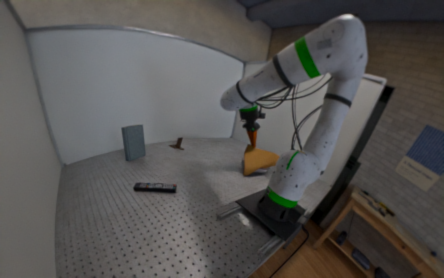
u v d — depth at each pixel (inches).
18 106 10.59
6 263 6.48
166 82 34.53
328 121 12.32
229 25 34.42
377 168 36.97
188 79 36.53
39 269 10.61
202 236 18.57
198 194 25.04
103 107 31.42
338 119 11.30
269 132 48.51
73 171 32.16
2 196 7.55
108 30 16.74
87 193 24.65
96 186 26.35
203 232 19.04
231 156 41.76
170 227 19.38
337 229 67.21
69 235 17.63
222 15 29.97
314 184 35.36
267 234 19.36
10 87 8.06
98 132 35.62
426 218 21.72
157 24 28.14
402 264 33.98
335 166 33.57
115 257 15.86
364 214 37.46
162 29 30.32
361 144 45.29
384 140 29.28
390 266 40.12
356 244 57.76
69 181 28.33
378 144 32.39
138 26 26.70
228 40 40.76
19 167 11.01
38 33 10.12
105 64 23.13
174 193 24.91
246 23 34.42
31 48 11.47
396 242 27.13
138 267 15.22
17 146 10.74
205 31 35.13
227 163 36.79
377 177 38.40
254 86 14.07
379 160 34.78
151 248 16.98
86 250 16.21
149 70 29.58
